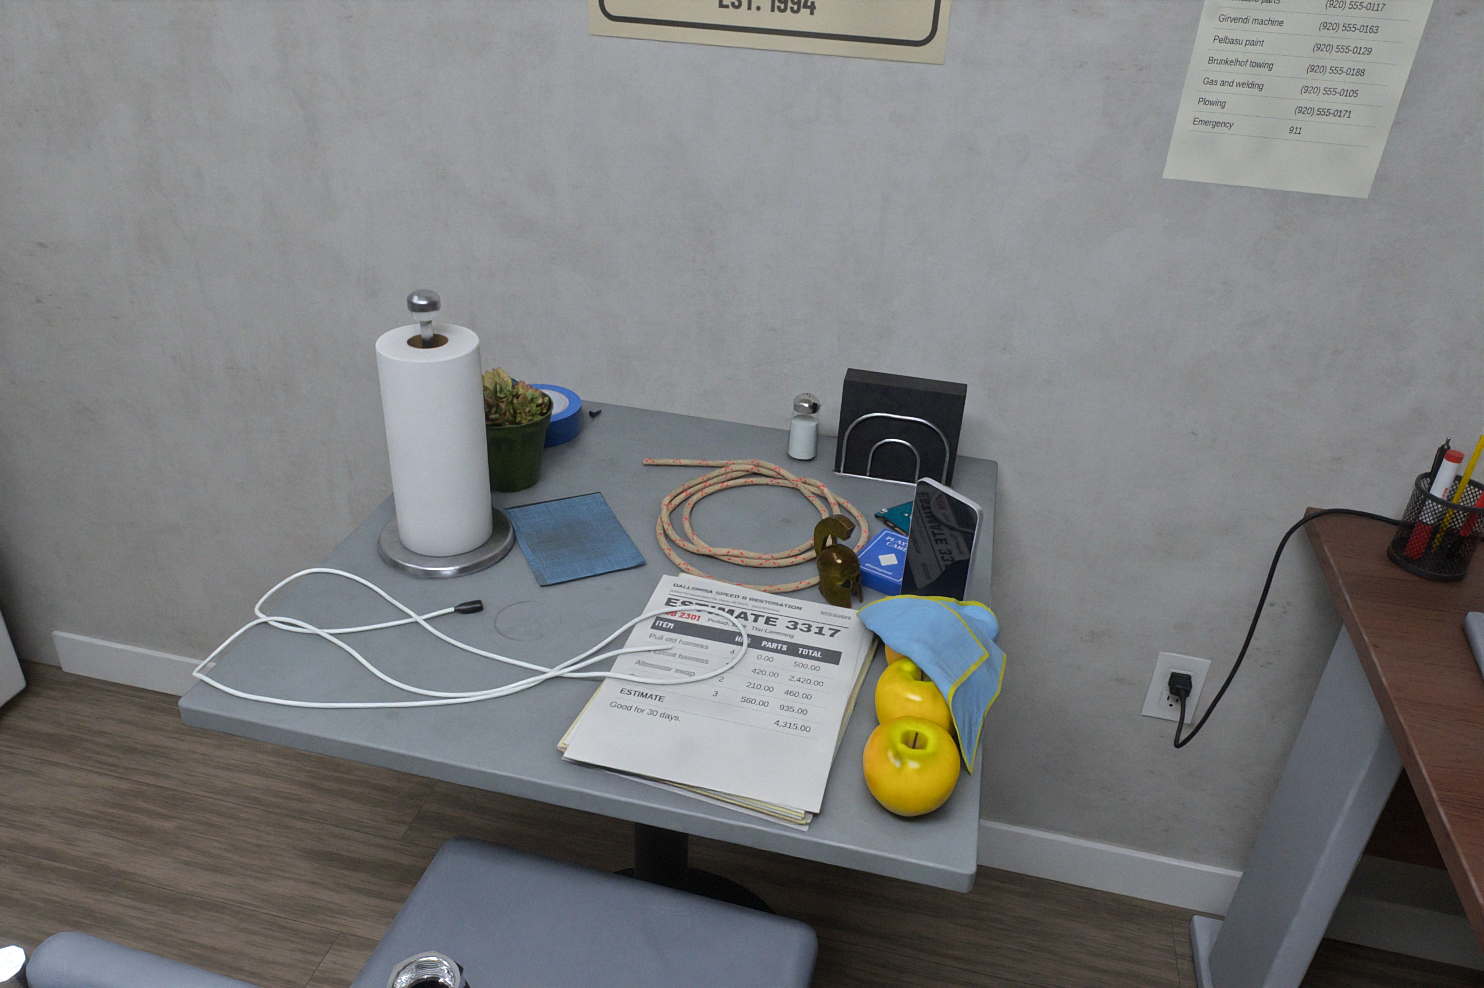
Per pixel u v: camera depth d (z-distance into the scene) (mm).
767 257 1392
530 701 990
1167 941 1682
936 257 1343
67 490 1875
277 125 1460
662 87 1320
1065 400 1393
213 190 1529
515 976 1017
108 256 1623
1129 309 1320
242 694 974
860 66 1258
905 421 1334
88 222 1603
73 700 2027
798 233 1368
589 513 1266
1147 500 1433
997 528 1503
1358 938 1686
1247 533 1423
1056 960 1643
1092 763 1657
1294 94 1171
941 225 1323
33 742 1931
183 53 1441
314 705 967
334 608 1095
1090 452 1419
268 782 1876
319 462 1719
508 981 1013
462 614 1097
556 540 1213
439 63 1369
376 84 1401
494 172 1422
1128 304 1318
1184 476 1405
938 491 1032
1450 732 1013
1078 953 1656
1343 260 1240
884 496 1341
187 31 1425
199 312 1634
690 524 1264
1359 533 1319
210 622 1952
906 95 1262
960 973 1616
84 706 2015
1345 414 1321
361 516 1753
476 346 1088
